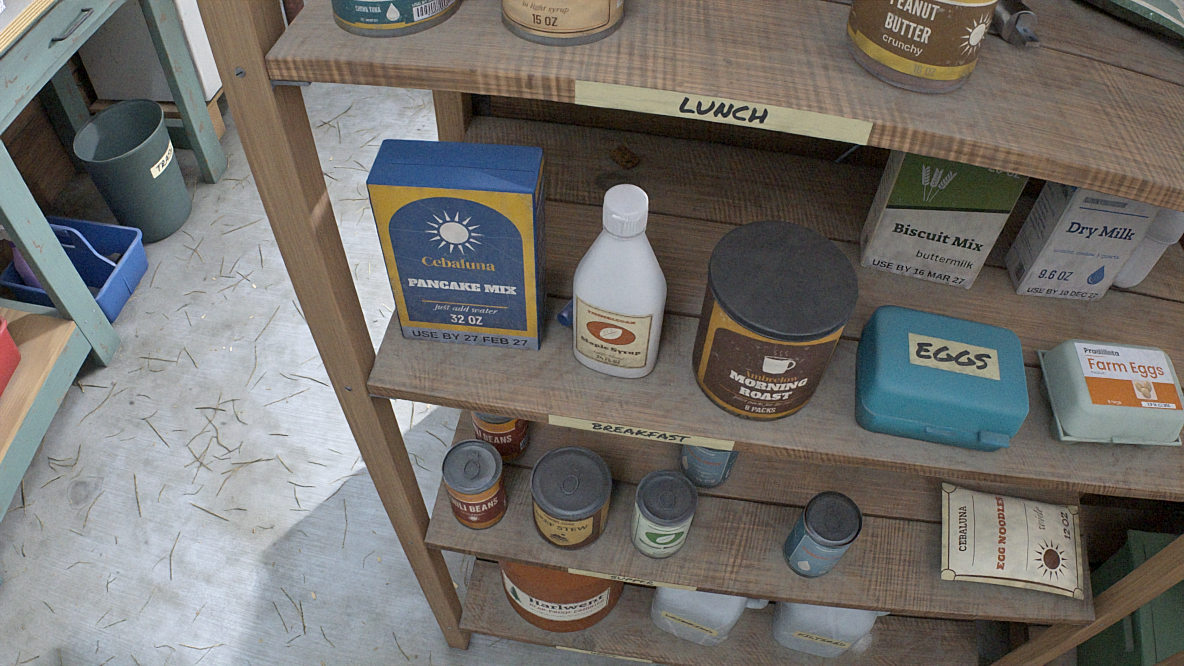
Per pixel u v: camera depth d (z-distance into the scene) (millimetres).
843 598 1000
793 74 450
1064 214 727
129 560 1560
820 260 667
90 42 2128
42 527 1589
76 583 1515
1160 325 806
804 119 435
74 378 1846
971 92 450
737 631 1363
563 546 1033
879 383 670
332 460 1737
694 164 940
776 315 629
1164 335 797
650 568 1028
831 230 879
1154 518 1435
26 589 1493
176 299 2012
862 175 939
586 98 450
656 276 653
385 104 2523
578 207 891
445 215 635
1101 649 1181
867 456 703
